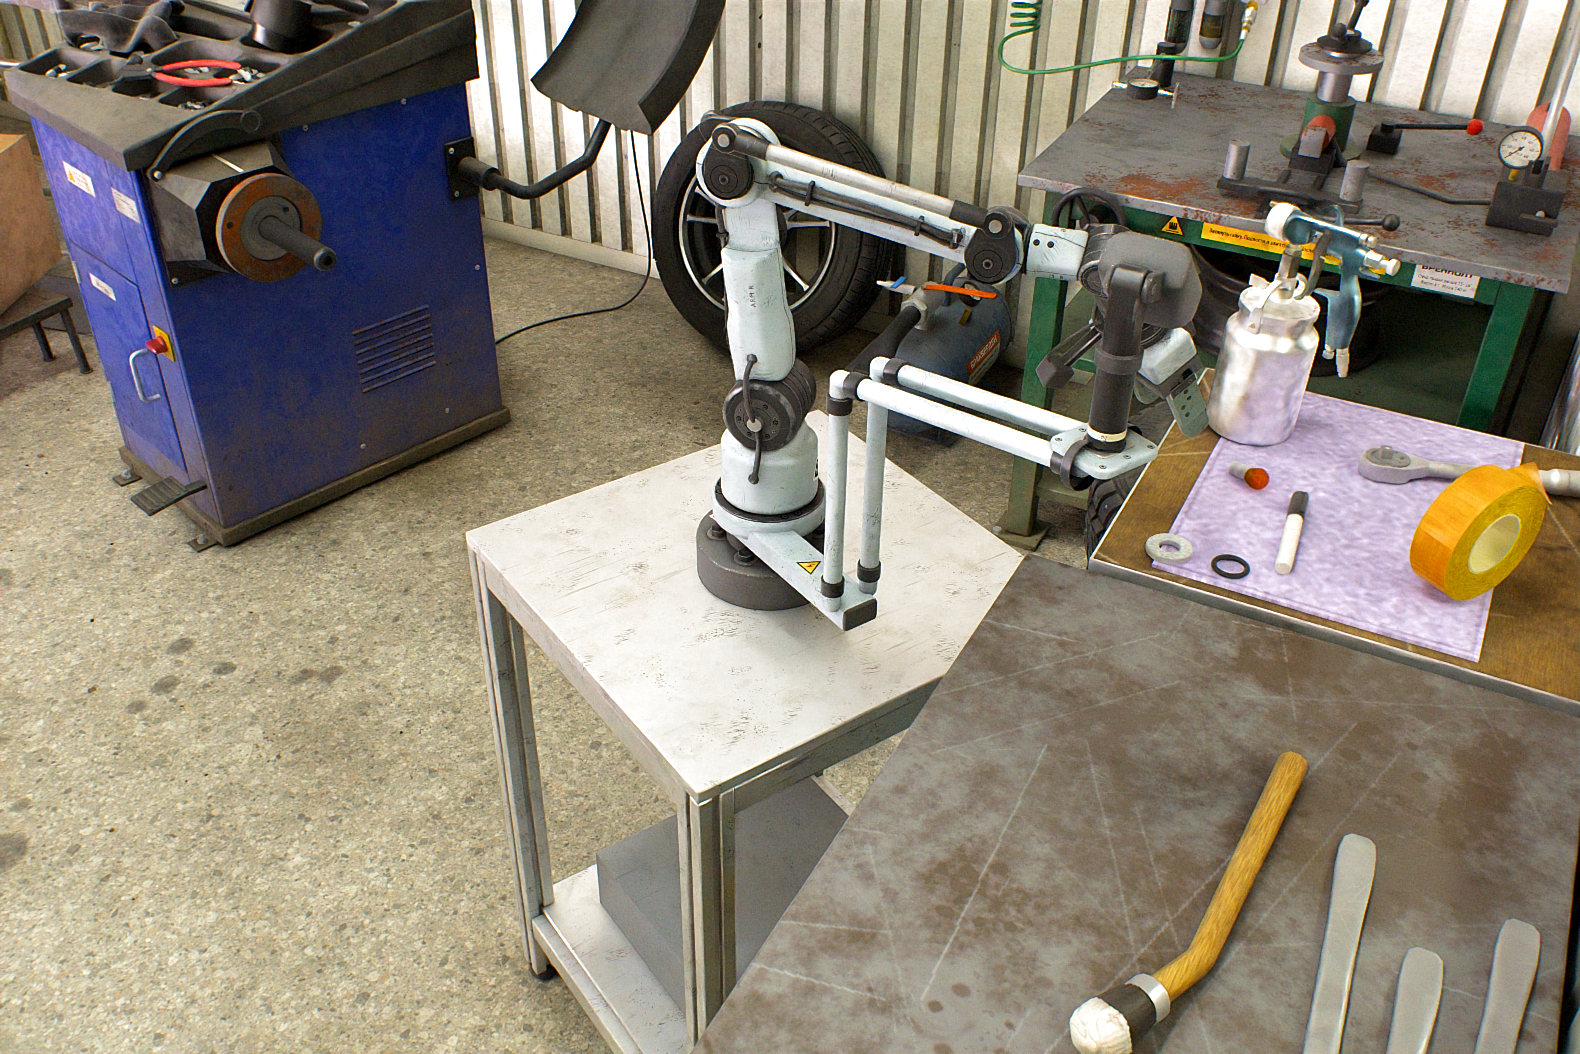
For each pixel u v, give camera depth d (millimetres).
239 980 2054
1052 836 1116
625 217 3924
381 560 2879
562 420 3331
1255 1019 982
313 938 2116
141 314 2710
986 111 3280
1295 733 1214
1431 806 1147
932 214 1295
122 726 2479
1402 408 2562
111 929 2126
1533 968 1010
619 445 3245
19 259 3360
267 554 2892
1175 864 1094
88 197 2662
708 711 1403
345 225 2796
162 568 2849
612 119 2816
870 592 1413
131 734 2463
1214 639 1315
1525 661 1295
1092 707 1238
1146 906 1061
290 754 2428
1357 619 1335
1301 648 1306
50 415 3323
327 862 2235
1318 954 1027
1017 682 1264
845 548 1627
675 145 3710
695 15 2679
